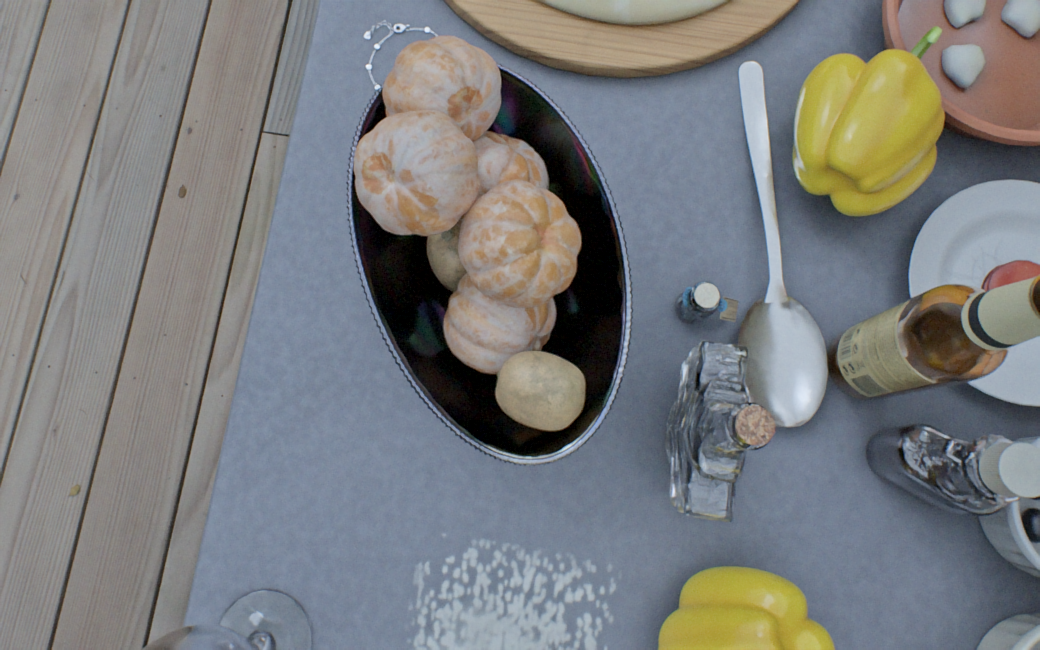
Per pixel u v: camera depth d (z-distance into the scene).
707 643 0.479
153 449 1.458
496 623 0.548
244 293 1.515
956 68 0.610
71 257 1.531
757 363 0.578
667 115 0.623
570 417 0.492
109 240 1.538
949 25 0.628
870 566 0.555
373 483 0.568
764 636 0.463
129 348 1.495
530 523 0.562
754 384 0.573
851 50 0.633
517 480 0.568
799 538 0.559
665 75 0.629
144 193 1.556
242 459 0.572
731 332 0.588
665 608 0.550
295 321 0.592
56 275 1.533
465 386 0.539
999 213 0.589
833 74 0.557
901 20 0.629
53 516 1.435
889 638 0.546
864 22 0.637
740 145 0.617
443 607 0.552
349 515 0.564
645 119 0.622
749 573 0.496
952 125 0.596
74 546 1.431
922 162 0.558
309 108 0.626
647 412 0.577
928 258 0.580
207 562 0.559
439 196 0.460
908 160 0.542
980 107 0.614
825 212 0.606
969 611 0.549
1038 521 0.541
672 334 0.588
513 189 0.479
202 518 1.433
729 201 0.608
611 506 0.564
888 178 0.540
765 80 0.628
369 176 0.467
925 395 0.578
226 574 0.557
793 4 0.622
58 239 1.538
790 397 0.572
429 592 0.554
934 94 0.543
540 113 0.541
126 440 1.461
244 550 0.560
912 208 0.606
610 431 0.575
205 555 0.559
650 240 0.603
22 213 1.549
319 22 0.641
